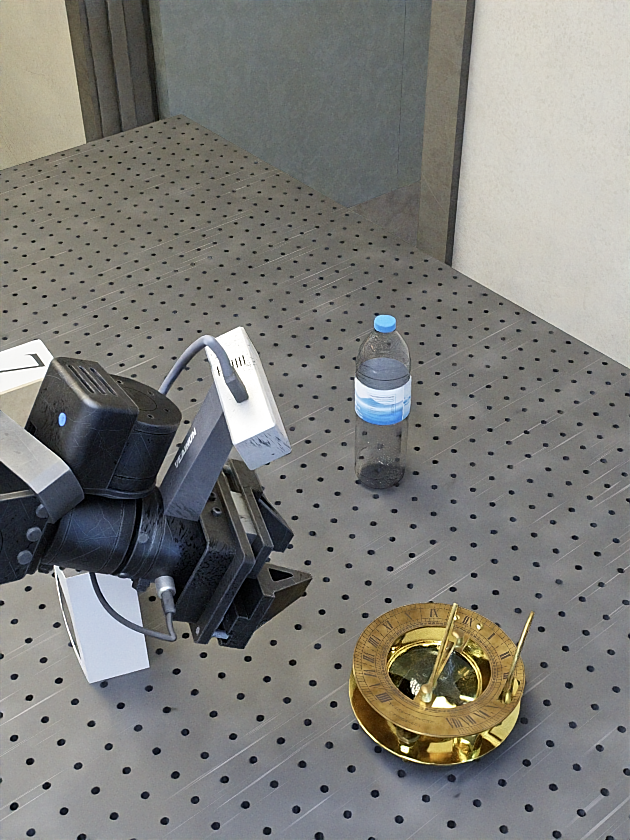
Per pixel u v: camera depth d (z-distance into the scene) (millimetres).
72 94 2210
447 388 1106
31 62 2317
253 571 626
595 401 1087
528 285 1330
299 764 767
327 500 976
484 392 1100
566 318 1299
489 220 1340
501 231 1330
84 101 2142
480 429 1054
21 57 2351
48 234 1364
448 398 1093
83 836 725
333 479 998
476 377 1120
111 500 597
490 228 1344
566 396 1094
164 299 1243
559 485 989
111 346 1169
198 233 1364
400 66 2507
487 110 1266
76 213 1408
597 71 1115
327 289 1257
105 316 1216
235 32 2175
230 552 606
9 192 1456
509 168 1275
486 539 936
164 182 1476
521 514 960
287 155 2430
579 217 1217
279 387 1109
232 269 1294
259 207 1417
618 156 1137
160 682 819
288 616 869
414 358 1148
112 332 1190
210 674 825
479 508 966
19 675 825
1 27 2374
